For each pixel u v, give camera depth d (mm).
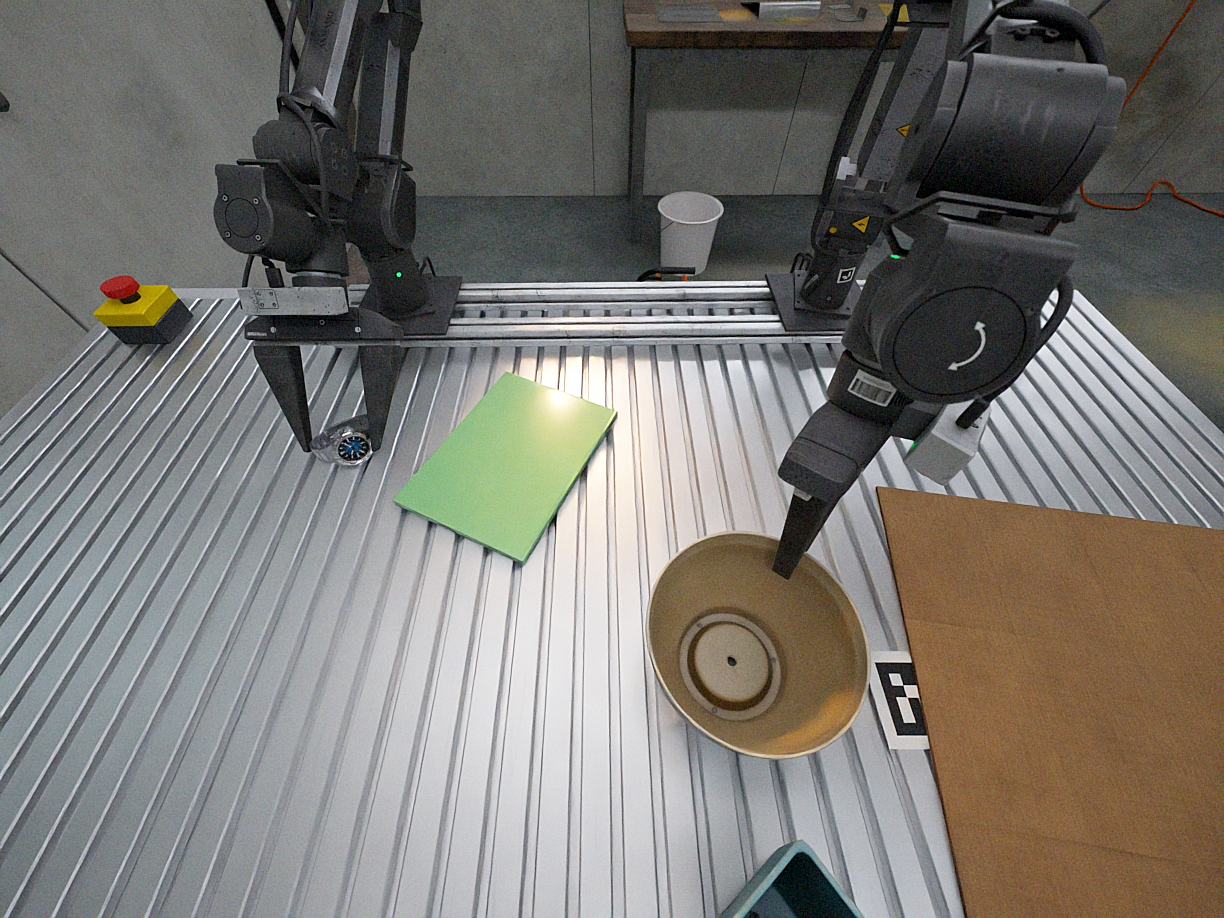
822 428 287
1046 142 204
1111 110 198
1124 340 706
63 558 490
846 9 1864
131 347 687
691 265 2100
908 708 410
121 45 1198
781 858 283
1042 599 464
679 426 601
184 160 1374
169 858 349
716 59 1751
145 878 342
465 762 385
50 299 1040
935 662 429
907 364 216
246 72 1617
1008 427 603
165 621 453
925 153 220
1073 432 602
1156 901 334
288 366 522
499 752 400
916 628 447
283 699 423
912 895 339
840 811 367
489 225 2416
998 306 194
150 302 663
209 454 582
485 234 2363
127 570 483
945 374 213
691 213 2141
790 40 1692
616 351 686
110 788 374
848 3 1883
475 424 589
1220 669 426
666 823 363
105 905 334
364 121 567
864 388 288
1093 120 197
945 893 339
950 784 374
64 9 1072
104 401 623
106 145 1159
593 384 646
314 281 492
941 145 216
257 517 528
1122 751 388
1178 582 475
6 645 438
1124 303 2044
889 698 415
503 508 517
